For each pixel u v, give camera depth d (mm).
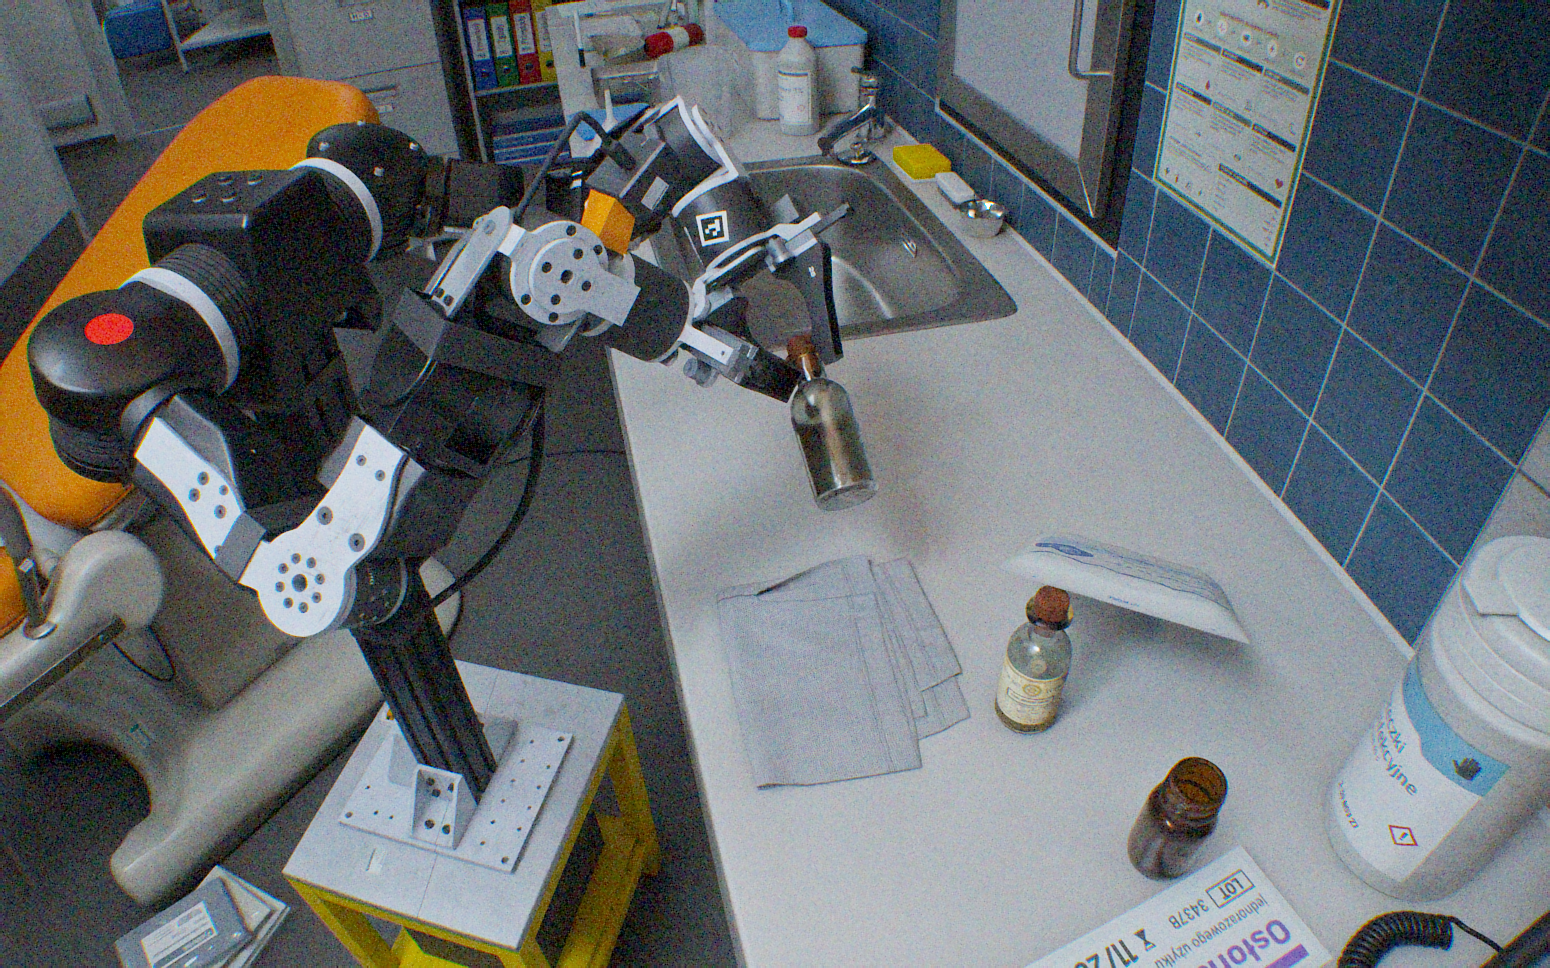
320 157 718
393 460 478
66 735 1684
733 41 1780
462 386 482
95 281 1419
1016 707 653
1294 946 519
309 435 730
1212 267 882
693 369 562
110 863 1523
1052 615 595
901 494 883
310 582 484
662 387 1038
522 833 1059
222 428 513
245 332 609
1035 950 546
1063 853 596
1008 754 660
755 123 1710
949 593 784
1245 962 516
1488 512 599
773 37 1645
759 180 1529
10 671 1123
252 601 1640
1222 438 920
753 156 1573
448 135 3176
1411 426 663
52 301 1450
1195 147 861
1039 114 1323
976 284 1187
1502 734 432
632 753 1288
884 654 727
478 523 2214
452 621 1942
